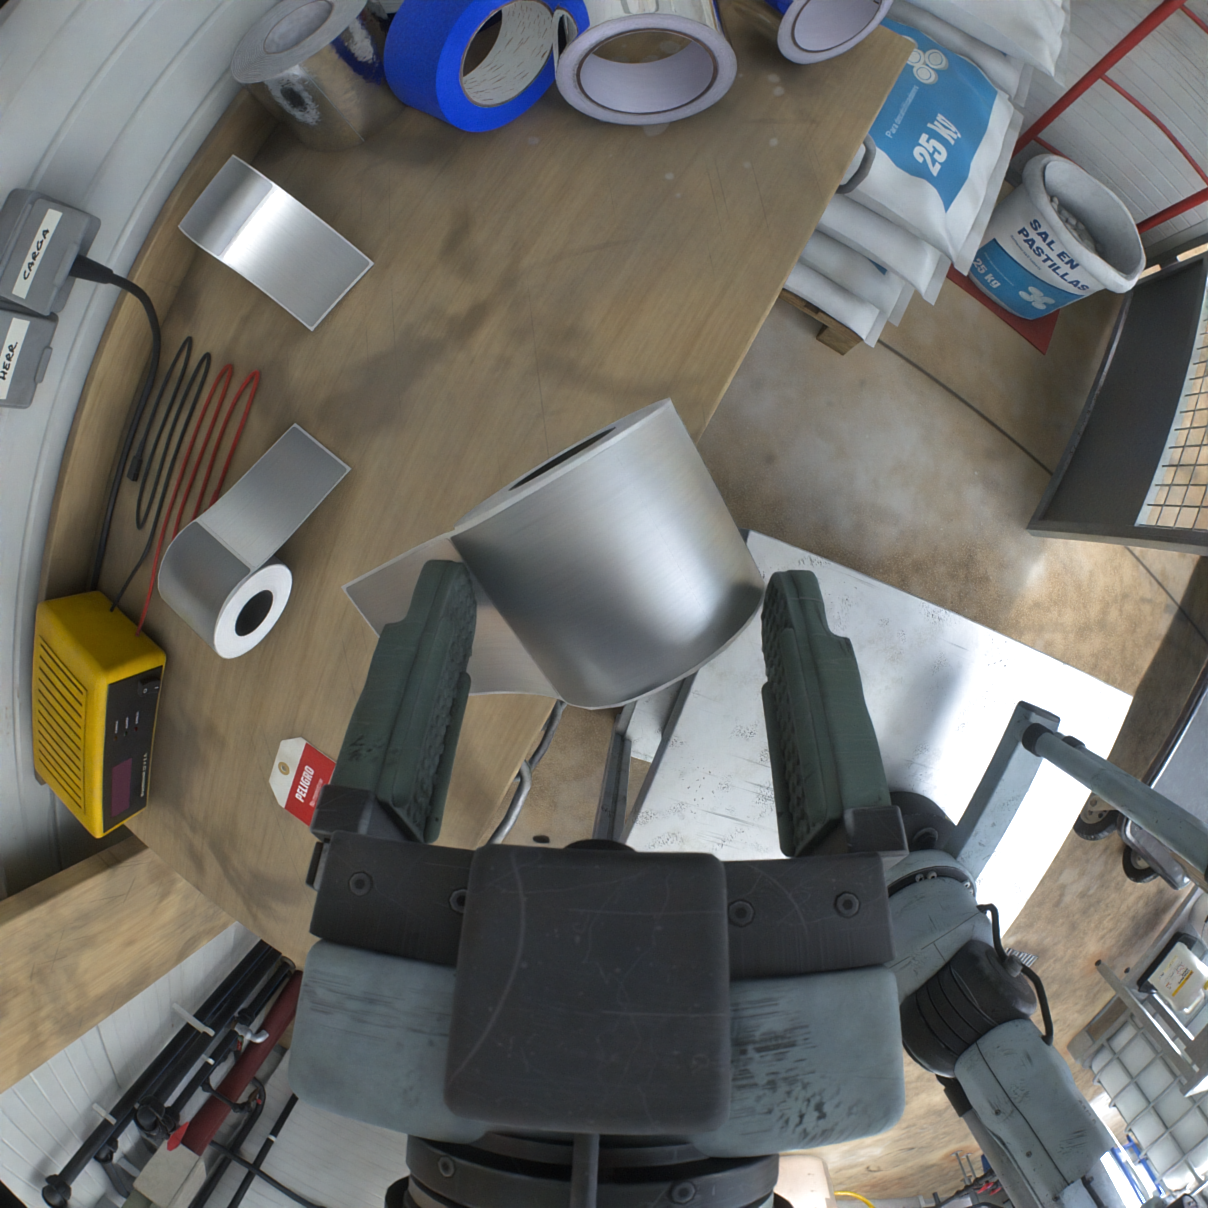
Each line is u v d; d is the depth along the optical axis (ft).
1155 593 3.737
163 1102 1.729
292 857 1.212
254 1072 3.745
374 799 0.321
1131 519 2.543
